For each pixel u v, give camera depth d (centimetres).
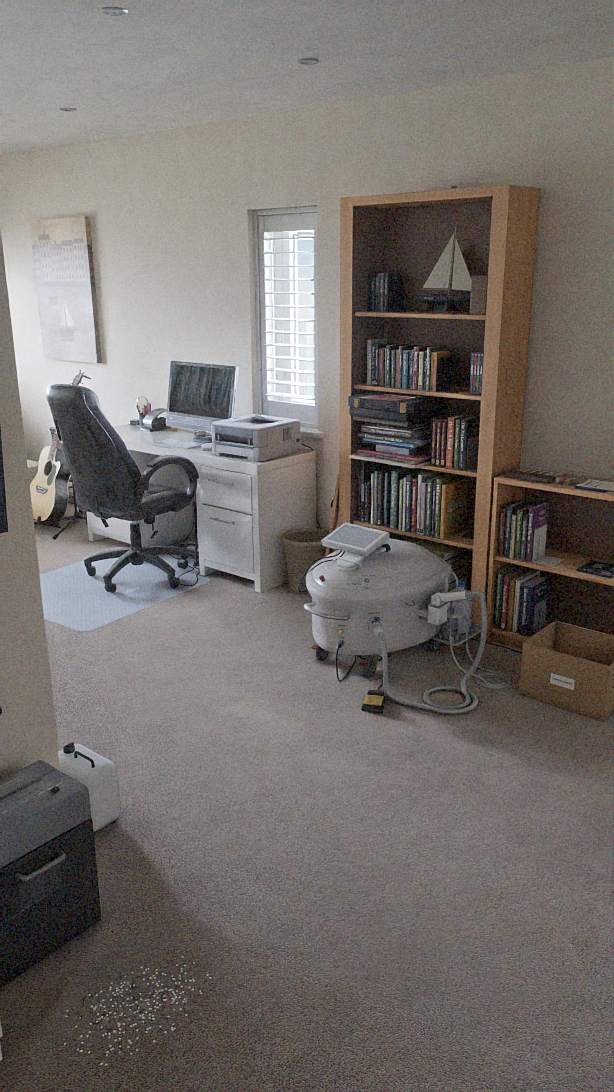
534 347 398.4
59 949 231.4
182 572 515.9
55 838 222.6
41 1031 207.0
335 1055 199.7
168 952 229.8
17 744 244.0
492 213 365.5
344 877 256.9
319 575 378.9
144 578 506.5
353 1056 199.4
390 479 439.7
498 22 297.3
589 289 376.2
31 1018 210.6
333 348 473.3
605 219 365.2
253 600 471.7
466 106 392.8
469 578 447.9
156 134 521.5
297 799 294.6
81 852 229.6
